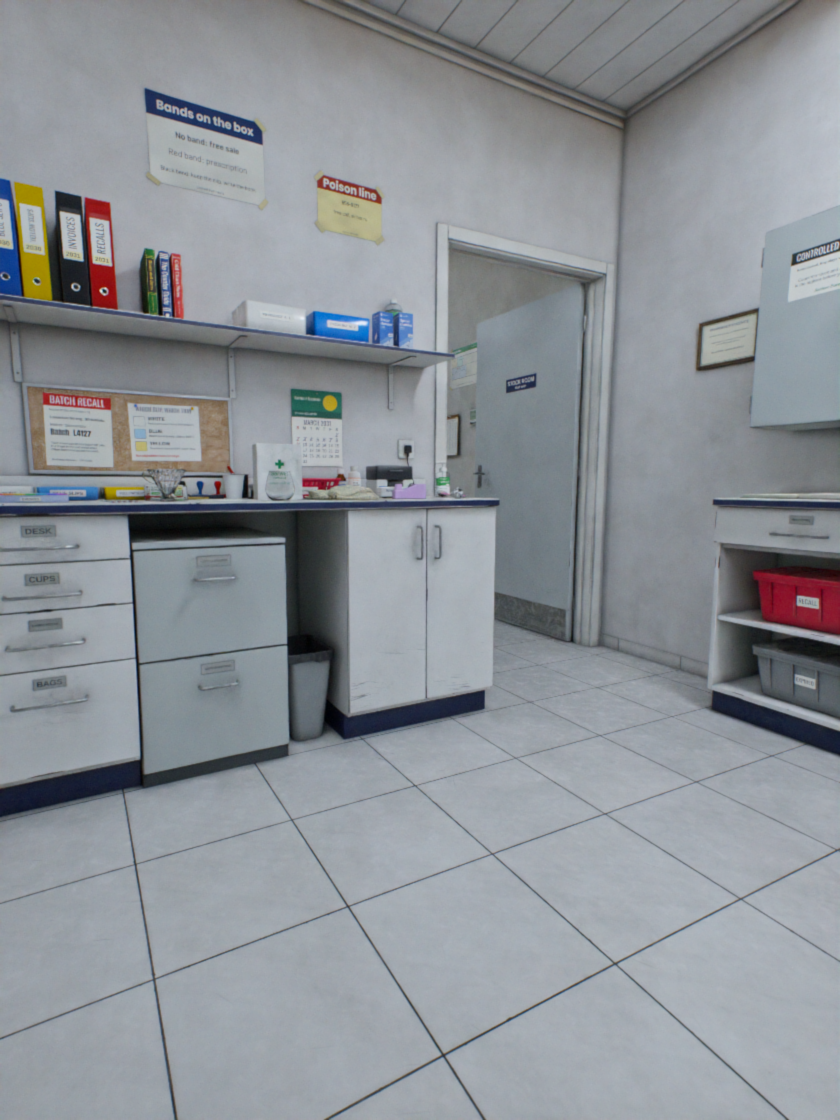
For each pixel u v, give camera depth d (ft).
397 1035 3.541
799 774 6.705
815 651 7.824
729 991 3.868
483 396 14.054
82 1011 3.721
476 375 15.017
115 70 7.108
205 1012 3.698
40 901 4.676
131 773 6.362
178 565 6.207
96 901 4.665
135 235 7.365
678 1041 3.525
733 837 5.506
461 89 9.228
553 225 10.323
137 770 6.387
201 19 7.474
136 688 6.121
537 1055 3.428
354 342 7.929
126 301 7.390
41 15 6.743
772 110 8.660
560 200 10.335
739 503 7.784
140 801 6.093
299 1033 3.556
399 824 5.666
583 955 4.131
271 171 8.036
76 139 6.994
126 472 7.539
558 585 12.234
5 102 6.666
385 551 7.309
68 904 4.638
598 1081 3.290
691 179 9.759
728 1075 3.339
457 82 9.184
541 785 6.400
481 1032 3.562
